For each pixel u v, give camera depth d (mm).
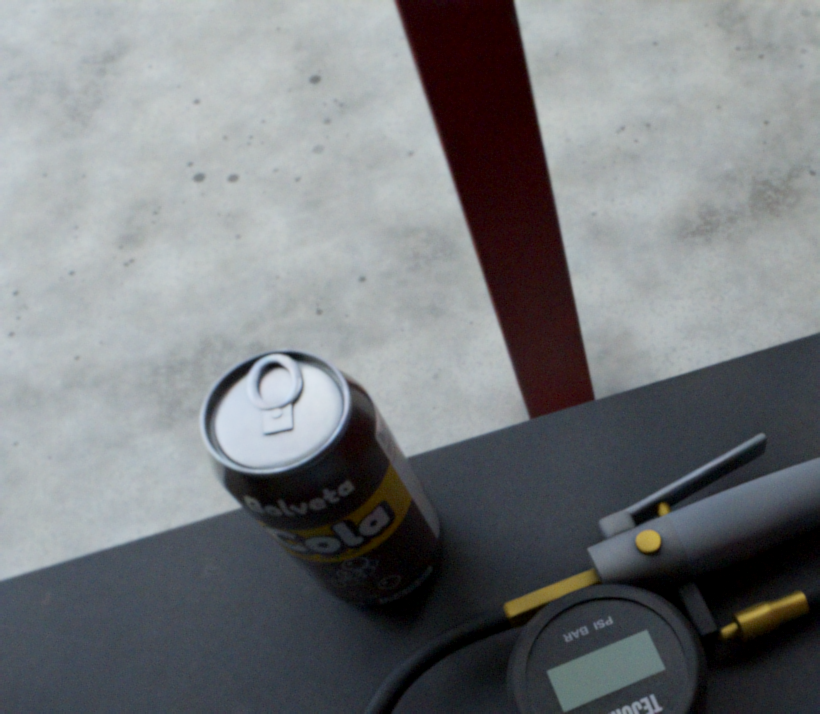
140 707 427
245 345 731
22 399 715
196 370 723
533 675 387
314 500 344
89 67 850
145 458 694
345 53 852
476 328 734
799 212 774
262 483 336
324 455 337
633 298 743
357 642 437
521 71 424
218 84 840
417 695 427
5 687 432
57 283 757
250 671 433
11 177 801
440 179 793
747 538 423
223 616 443
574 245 764
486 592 446
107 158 808
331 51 853
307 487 340
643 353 723
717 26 858
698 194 783
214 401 346
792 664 430
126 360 727
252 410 344
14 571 660
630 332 730
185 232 775
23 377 723
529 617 415
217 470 343
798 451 473
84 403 713
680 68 839
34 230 778
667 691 385
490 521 460
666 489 437
